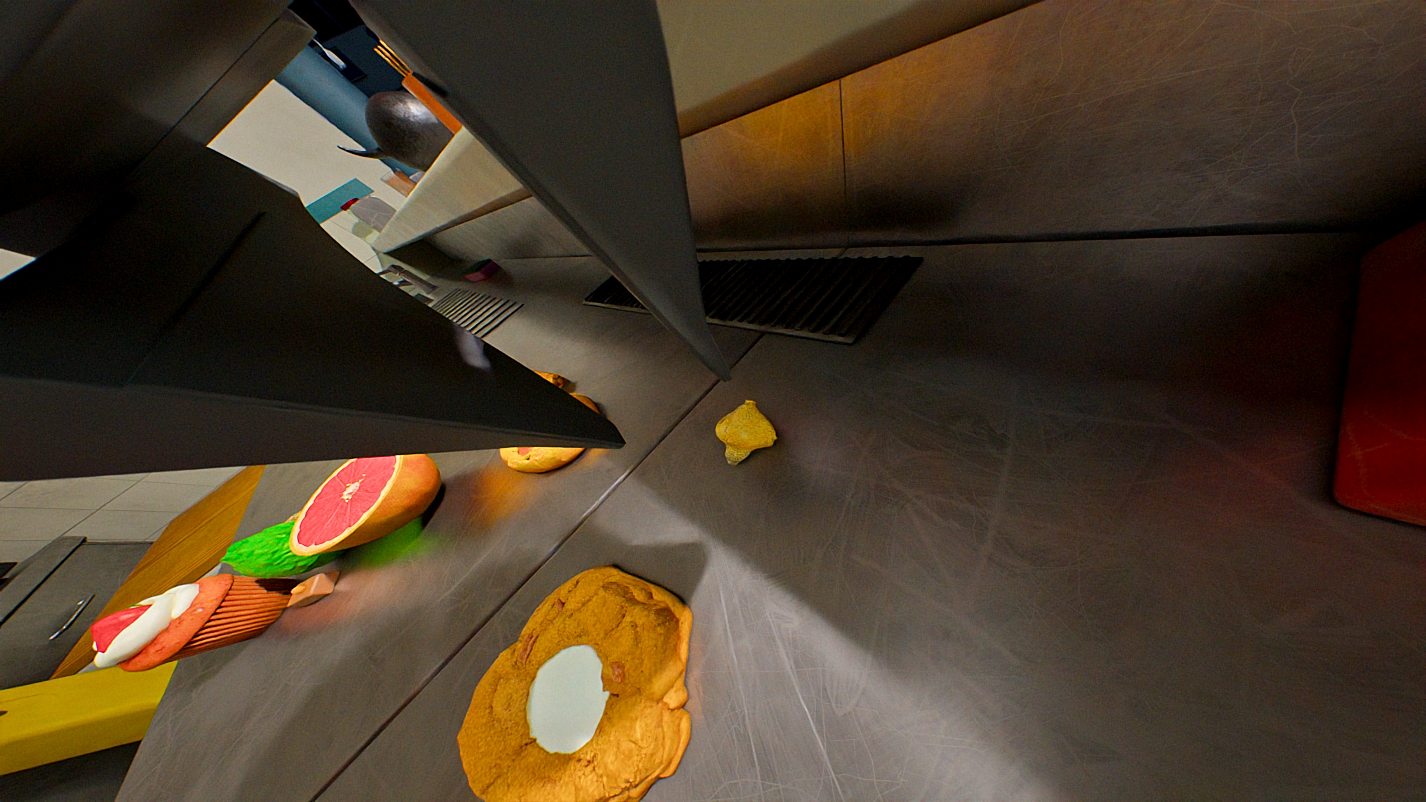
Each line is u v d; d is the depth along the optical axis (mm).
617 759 99
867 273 217
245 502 791
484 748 114
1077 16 112
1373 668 71
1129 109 125
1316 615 78
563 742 109
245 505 777
